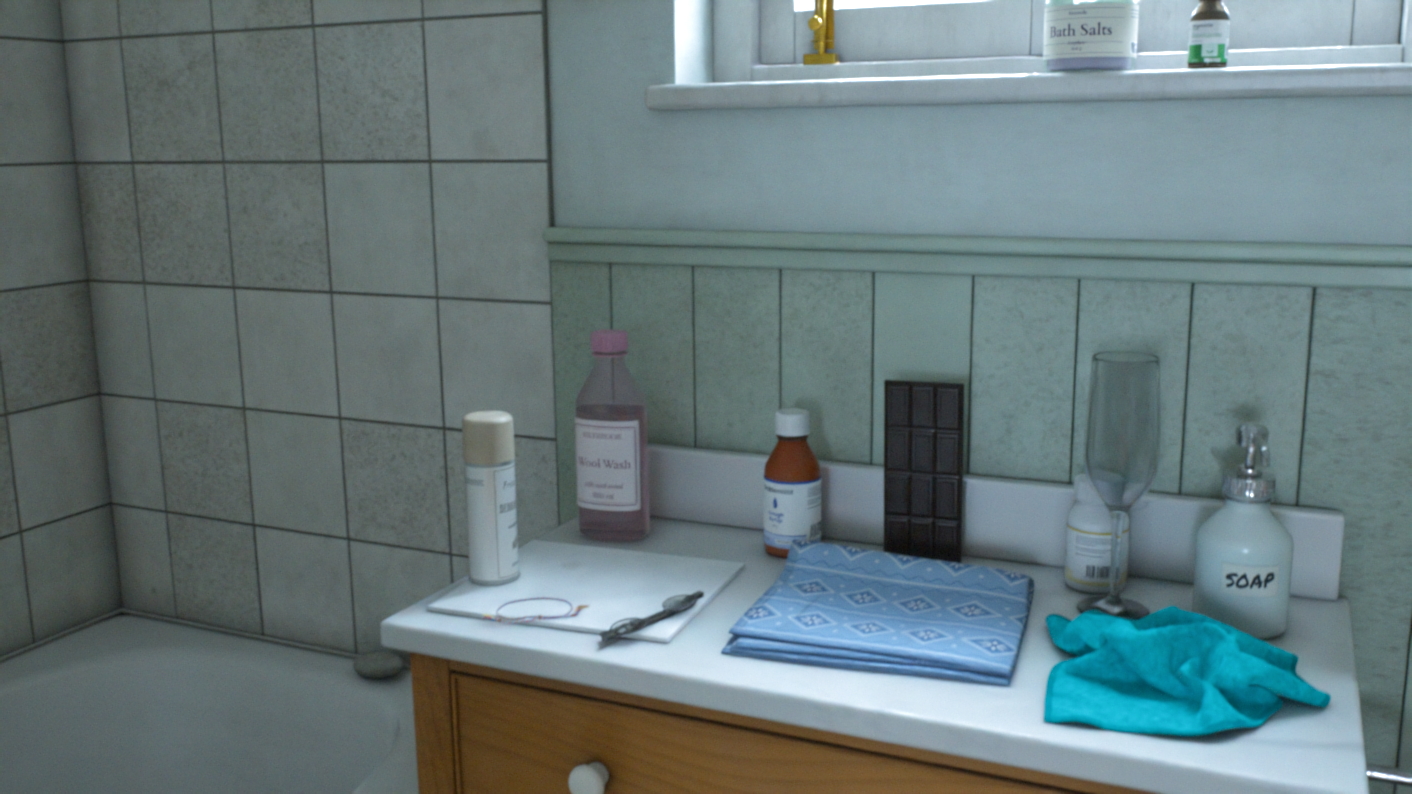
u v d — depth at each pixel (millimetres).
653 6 1284
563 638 1023
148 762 1622
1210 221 1105
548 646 1008
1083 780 856
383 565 1553
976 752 863
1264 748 827
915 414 1165
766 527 1213
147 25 1554
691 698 950
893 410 1173
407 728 1402
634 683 968
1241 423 1006
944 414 1155
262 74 1494
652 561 1192
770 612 1043
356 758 1518
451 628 1047
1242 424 1002
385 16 1408
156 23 1548
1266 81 1052
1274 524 997
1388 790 1115
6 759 1515
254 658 1596
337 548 1579
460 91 1385
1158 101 1105
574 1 1320
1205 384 1118
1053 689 912
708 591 1112
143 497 1707
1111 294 1137
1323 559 1077
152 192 1600
